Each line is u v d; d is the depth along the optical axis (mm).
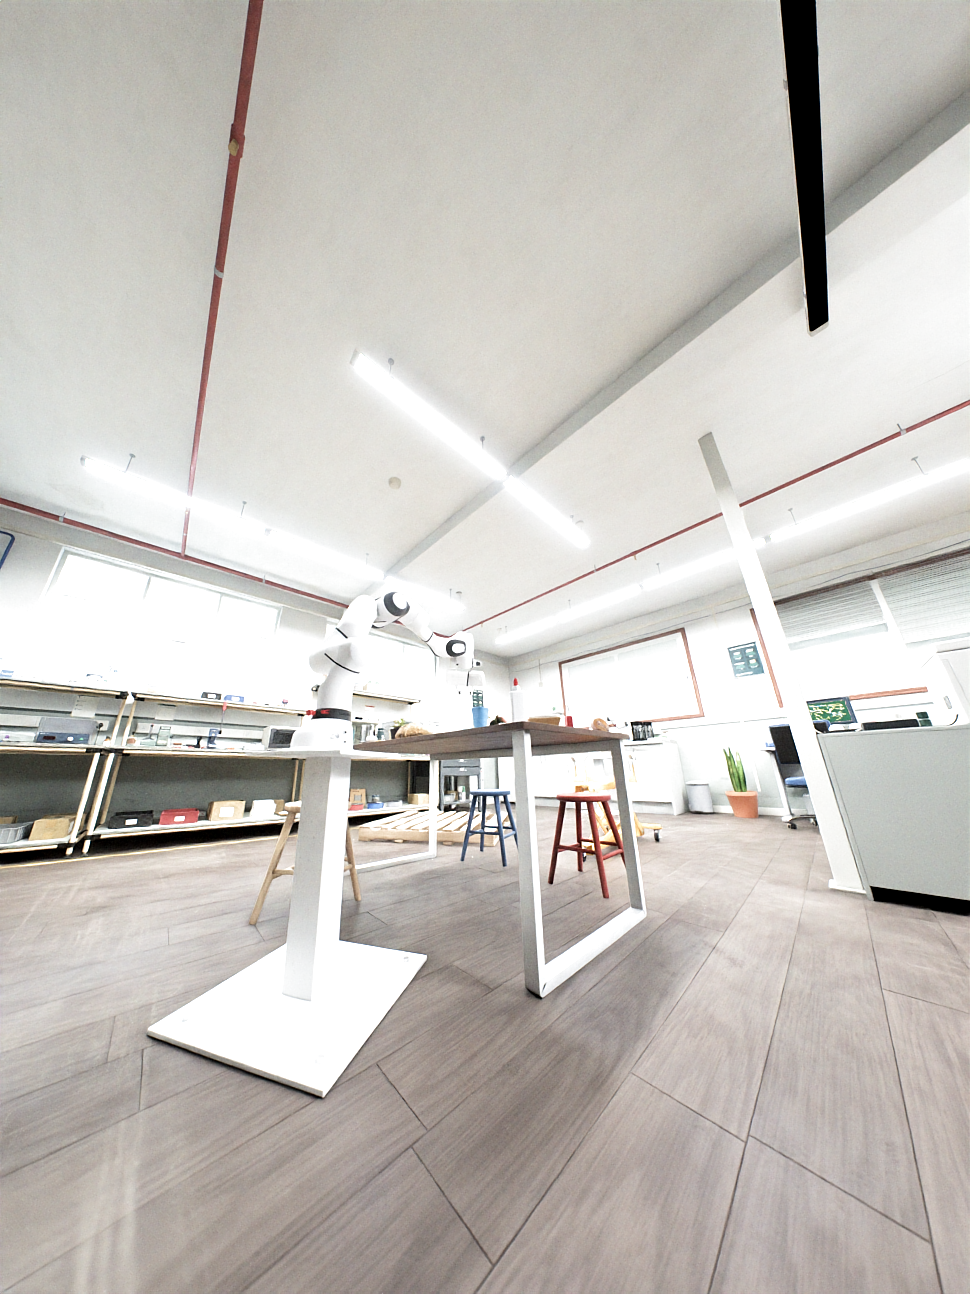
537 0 944
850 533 3335
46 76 1031
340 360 1874
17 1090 583
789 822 2889
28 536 2897
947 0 931
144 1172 465
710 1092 578
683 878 1723
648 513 3090
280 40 994
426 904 1474
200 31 975
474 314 1685
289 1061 643
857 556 3522
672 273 1531
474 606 4884
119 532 3193
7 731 2573
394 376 1964
